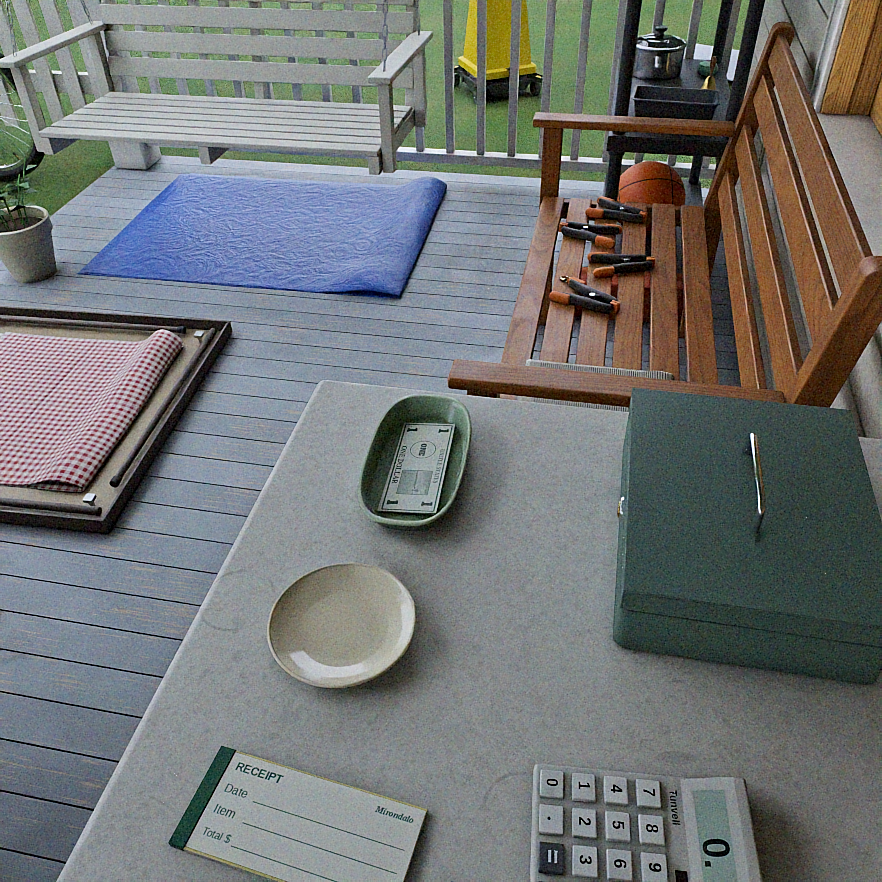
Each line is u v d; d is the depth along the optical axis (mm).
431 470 956
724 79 2651
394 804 663
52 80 3623
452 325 2550
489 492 942
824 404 1174
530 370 1284
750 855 606
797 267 1349
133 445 2130
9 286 2799
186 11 2842
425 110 2840
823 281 1216
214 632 803
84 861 641
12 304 2708
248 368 2400
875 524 769
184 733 722
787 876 620
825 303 1184
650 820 635
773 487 810
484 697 742
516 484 951
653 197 2590
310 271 2824
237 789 675
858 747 697
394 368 2383
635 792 656
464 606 820
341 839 643
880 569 728
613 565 855
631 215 2106
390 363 2403
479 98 3101
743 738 706
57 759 1487
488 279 2759
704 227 2091
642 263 1913
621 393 1234
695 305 1809
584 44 2903
